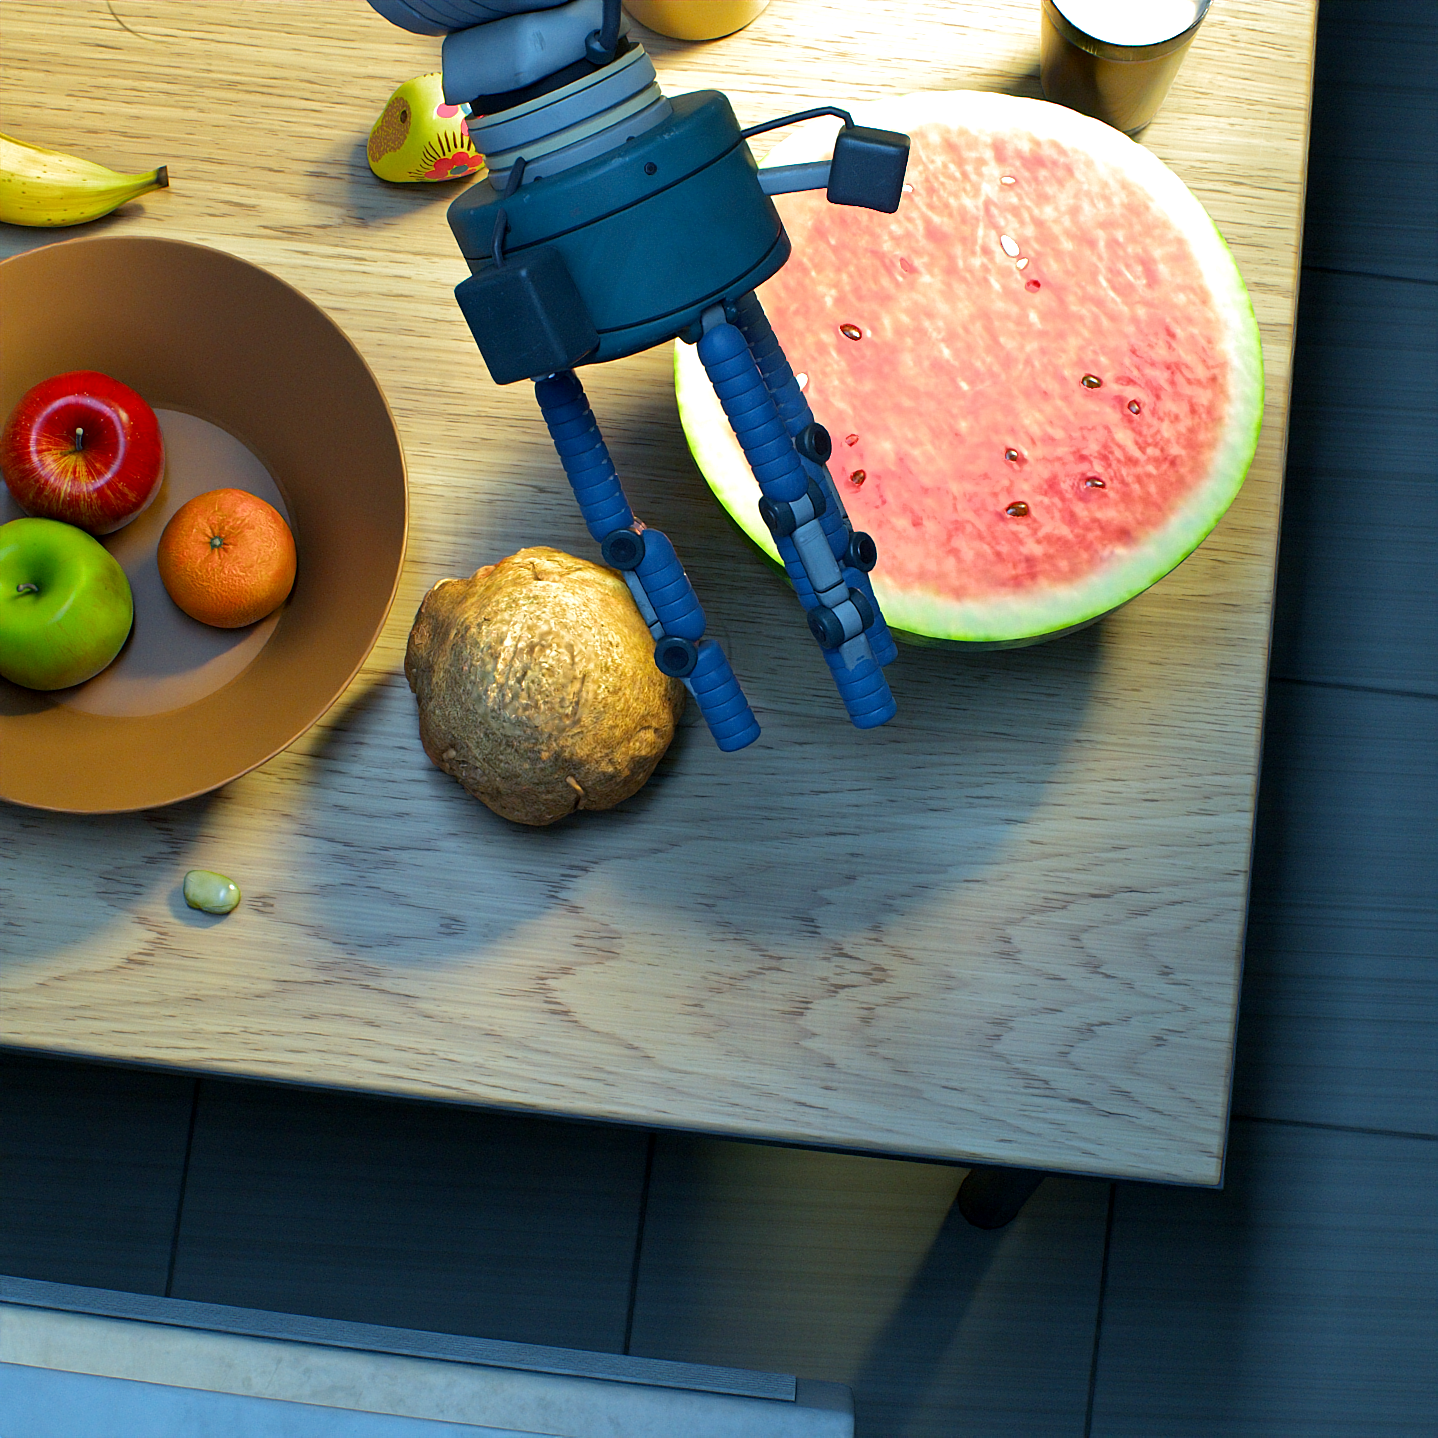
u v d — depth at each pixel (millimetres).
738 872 1539
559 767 1456
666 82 1629
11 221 1591
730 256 1090
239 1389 1605
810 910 1535
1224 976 1526
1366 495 2349
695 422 1434
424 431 1589
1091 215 1466
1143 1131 1510
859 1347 2218
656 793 1548
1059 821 1543
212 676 1557
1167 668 1559
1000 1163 1510
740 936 1532
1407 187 2403
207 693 1555
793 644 1564
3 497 1578
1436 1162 2241
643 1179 2246
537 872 1540
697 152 1083
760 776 1549
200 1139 2254
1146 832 1541
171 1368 1608
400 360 1598
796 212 1460
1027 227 1463
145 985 1530
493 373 1088
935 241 1460
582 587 1462
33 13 1643
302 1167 2249
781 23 1636
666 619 1164
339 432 1539
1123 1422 2204
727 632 1565
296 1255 2236
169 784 1485
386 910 1537
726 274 1089
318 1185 2246
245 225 1615
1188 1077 1515
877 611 1193
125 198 1595
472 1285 2230
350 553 1531
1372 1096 2253
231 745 1501
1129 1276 2227
